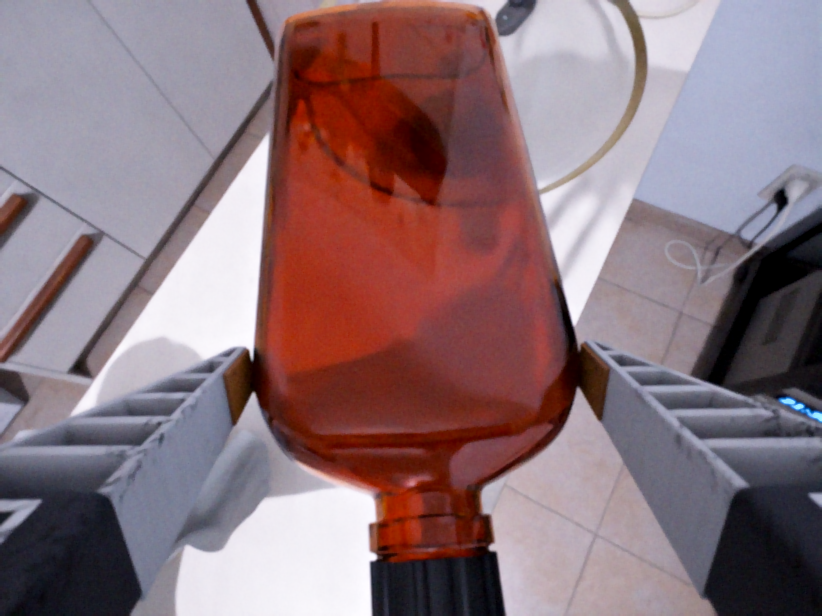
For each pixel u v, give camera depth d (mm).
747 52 798
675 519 85
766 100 855
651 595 1048
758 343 1003
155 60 1087
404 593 100
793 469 81
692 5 437
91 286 1196
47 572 60
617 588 1059
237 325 389
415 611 98
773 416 89
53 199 1012
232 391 119
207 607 327
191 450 99
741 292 1150
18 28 825
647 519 1094
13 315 1043
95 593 68
